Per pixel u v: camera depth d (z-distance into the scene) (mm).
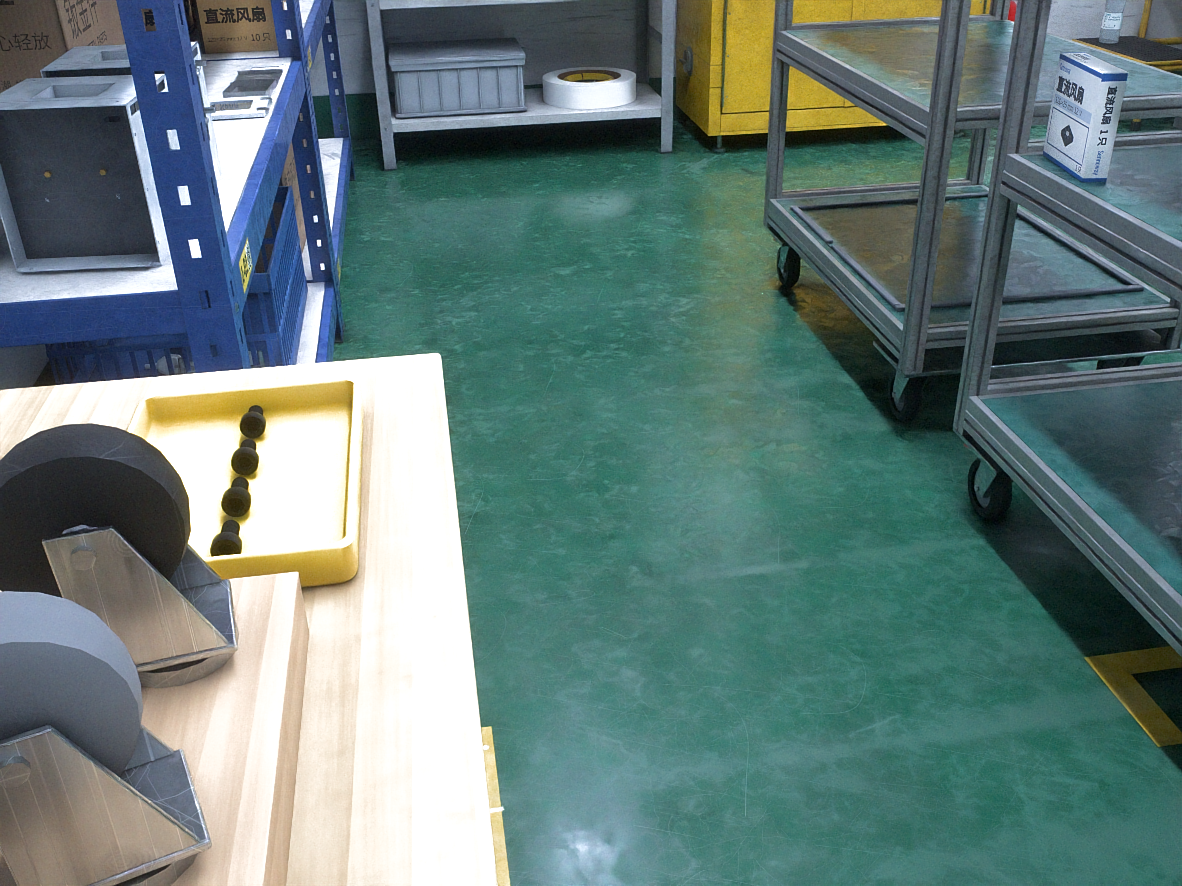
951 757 1287
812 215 2373
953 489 1792
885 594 1556
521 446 1940
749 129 3533
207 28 2121
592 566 1627
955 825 1201
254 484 431
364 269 2715
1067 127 1378
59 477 268
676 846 1184
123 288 1070
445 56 3402
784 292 2535
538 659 1450
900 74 1907
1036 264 2096
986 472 1667
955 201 2438
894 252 2166
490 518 1743
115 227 1127
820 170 3385
